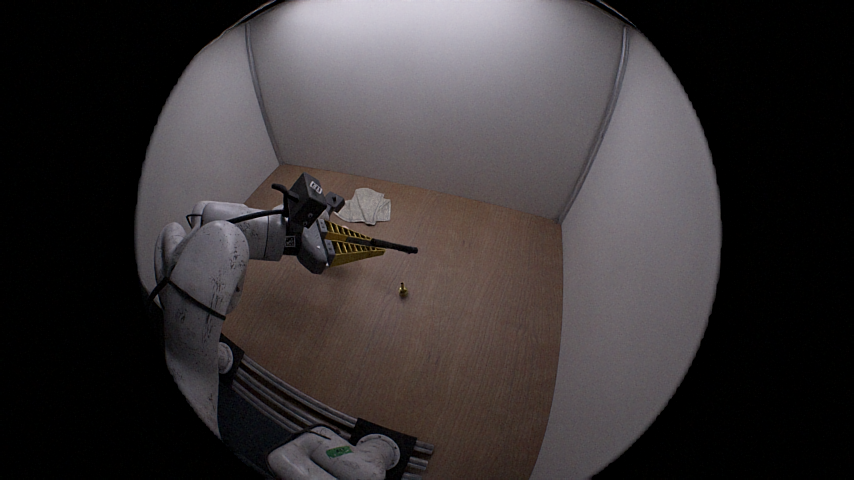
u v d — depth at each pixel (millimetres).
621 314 461
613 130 654
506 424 597
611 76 569
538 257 995
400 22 665
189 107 609
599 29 455
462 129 944
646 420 186
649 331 332
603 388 409
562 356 704
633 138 519
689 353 167
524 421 597
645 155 456
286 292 867
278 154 1341
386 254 995
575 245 883
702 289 195
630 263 481
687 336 201
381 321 820
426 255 996
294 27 710
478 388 679
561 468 349
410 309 852
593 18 431
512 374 703
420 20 647
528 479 447
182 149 668
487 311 849
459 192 1196
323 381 673
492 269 959
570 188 973
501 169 1027
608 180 679
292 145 1265
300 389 644
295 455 241
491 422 605
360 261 970
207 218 240
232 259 202
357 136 1112
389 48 755
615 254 567
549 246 1032
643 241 440
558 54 601
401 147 1096
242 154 1075
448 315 840
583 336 617
